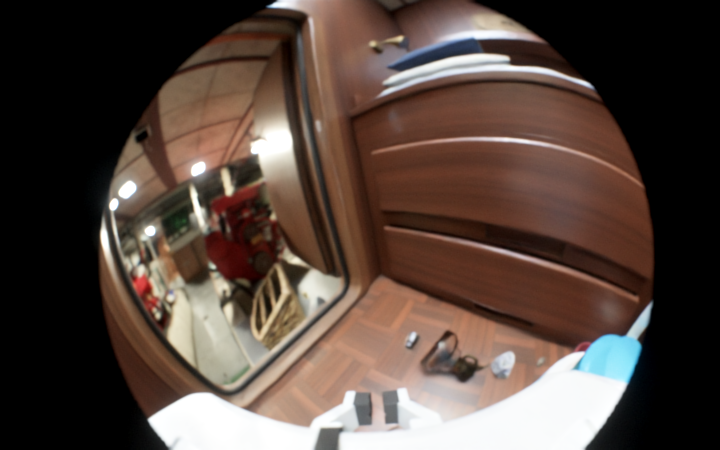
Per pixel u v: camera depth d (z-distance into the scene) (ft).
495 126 0.639
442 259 1.340
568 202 0.491
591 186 0.324
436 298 1.644
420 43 1.462
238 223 3.584
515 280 0.944
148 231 5.457
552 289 0.737
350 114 1.238
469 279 1.232
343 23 0.566
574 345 0.656
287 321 1.841
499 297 1.088
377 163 1.319
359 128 1.305
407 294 1.777
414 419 0.185
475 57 0.510
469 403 0.740
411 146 1.042
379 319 1.548
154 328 0.344
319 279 3.540
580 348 0.470
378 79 1.415
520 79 0.307
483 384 0.819
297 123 1.278
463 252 1.174
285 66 0.821
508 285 0.999
